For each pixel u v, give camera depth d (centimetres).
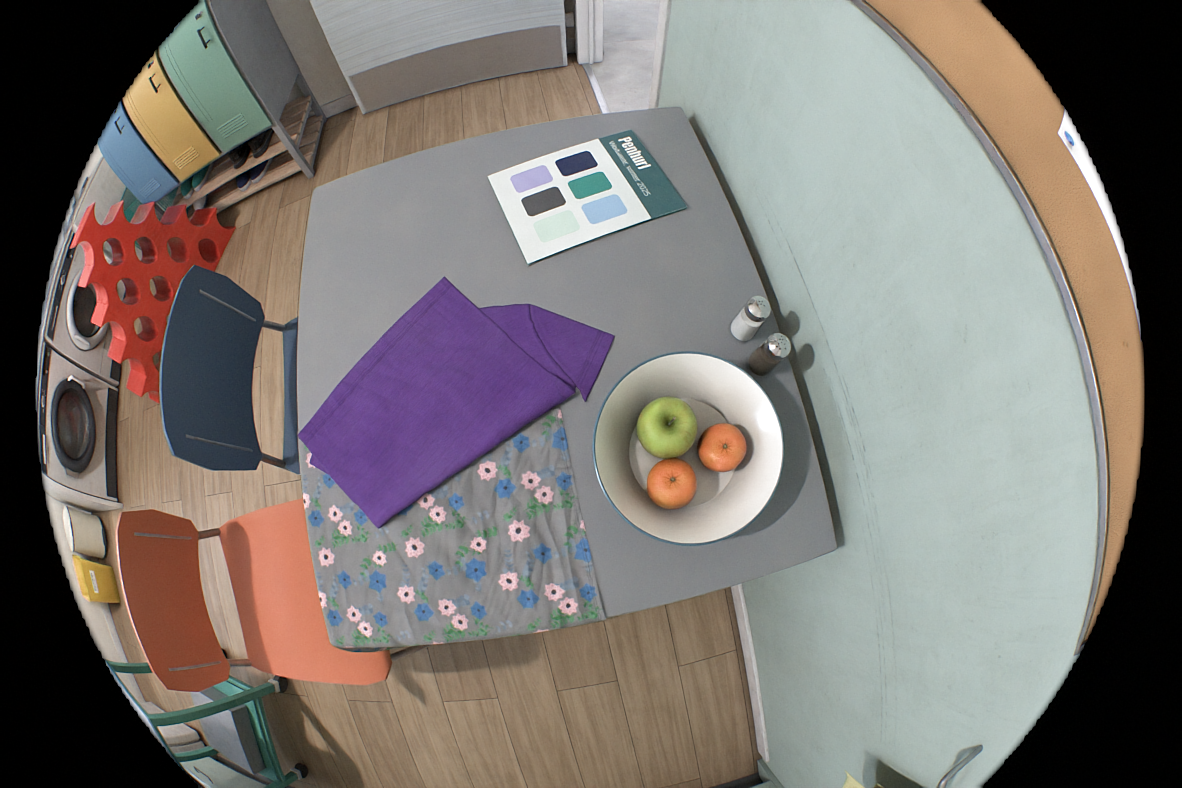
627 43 185.0
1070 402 18.7
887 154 34.3
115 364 138.8
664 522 54.3
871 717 48.8
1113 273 10.2
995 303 26.3
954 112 22.9
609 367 63.2
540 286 66.4
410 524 57.8
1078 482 17.6
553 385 61.5
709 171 72.1
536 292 66.2
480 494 58.9
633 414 59.5
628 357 63.5
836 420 58.1
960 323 31.4
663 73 86.9
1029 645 20.0
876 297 43.8
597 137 74.2
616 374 62.9
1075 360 17.7
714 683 115.8
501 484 59.2
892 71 27.8
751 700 112.9
